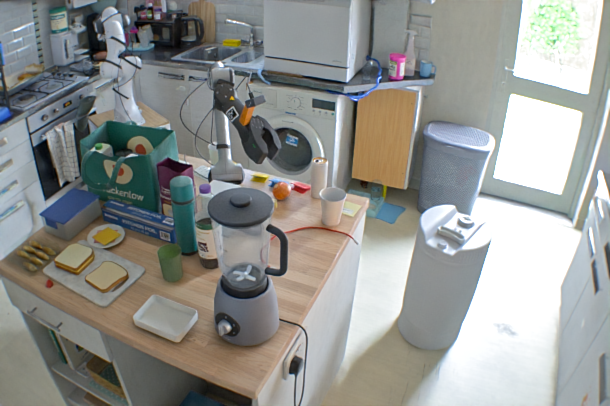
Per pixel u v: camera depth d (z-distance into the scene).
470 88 3.075
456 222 2.181
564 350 1.942
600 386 1.271
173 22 3.553
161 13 3.638
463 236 2.036
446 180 3.079
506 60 2.995
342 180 3.423
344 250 1.636
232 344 1.229
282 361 1.263
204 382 2.051
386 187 3.445
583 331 1.747
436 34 3.003
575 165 3.088
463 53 2.982
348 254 1.716
